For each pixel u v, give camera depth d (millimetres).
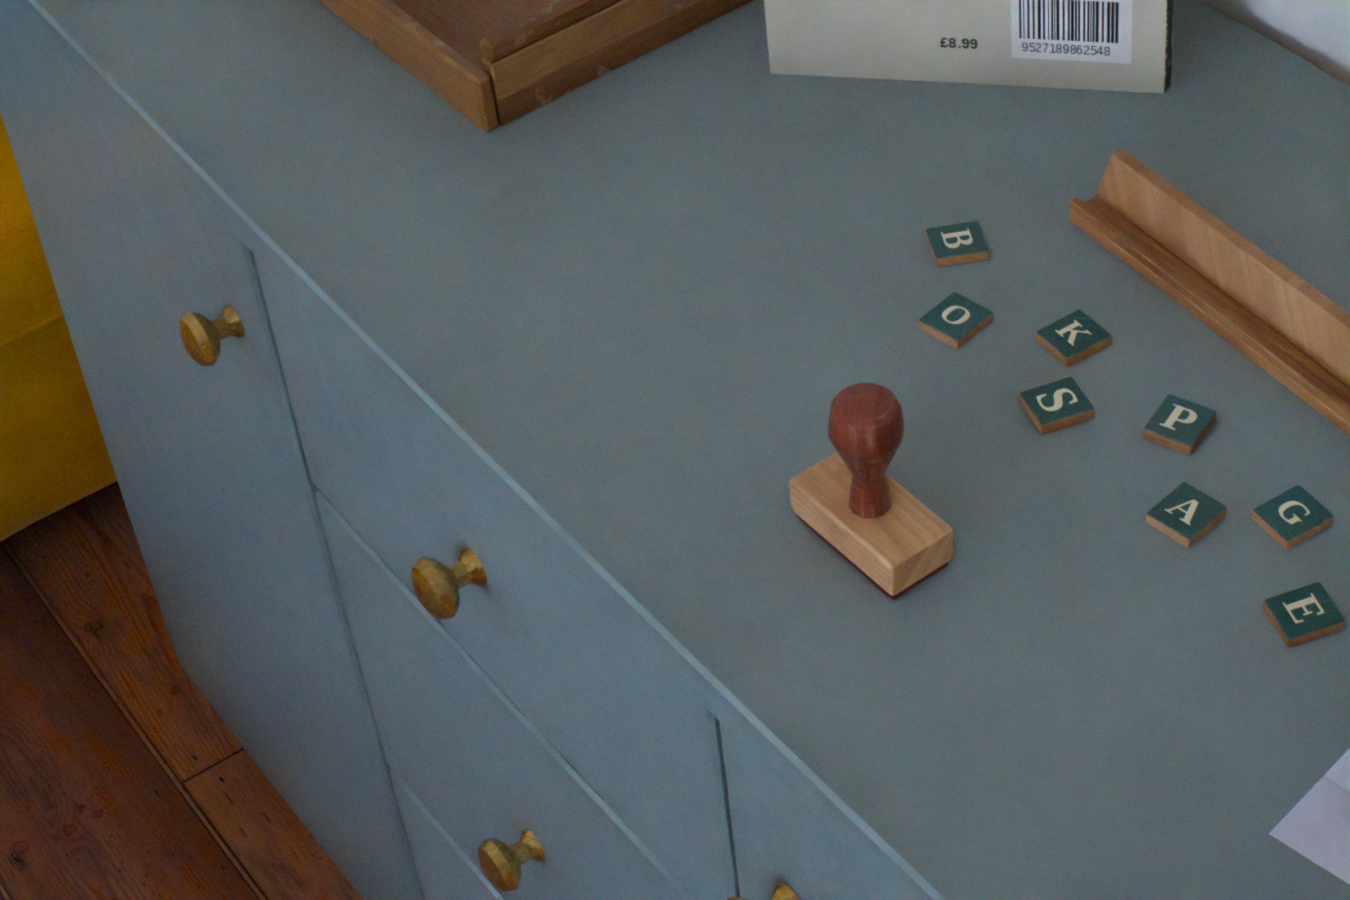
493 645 1117
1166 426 929
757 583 897
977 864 790
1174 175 1053
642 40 1155
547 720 1099
